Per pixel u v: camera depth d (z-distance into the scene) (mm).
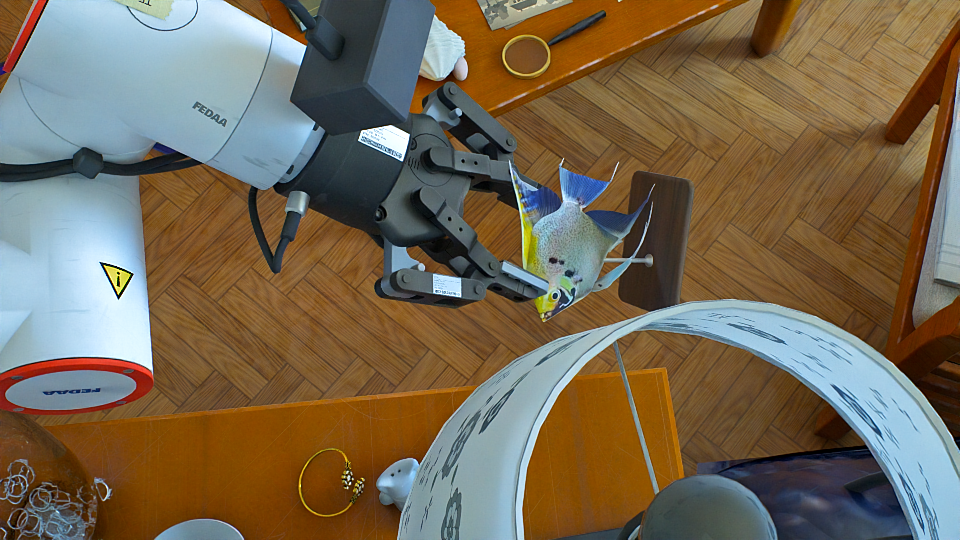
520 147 1890
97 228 518
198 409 1715
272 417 948
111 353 495
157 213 1857
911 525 539
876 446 542
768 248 1799
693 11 1611
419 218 564
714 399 1698
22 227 508
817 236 1805
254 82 492
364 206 540
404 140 537
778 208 1828
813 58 1946
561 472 921
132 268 528
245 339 1760
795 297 1763
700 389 1705
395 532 905
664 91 1927
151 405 1720
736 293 1768
